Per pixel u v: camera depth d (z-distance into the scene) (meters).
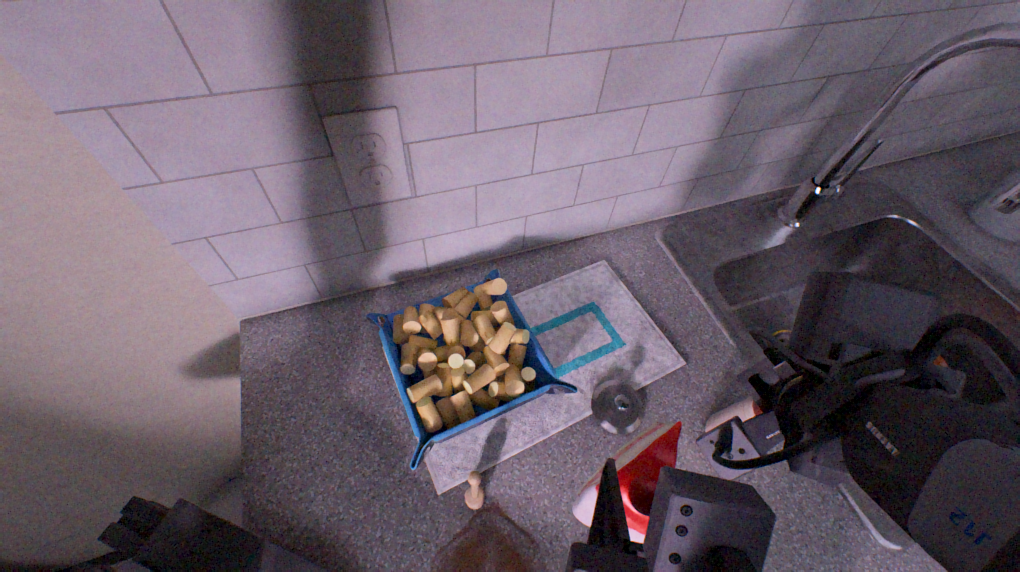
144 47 0.314
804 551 0.466
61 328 0.487
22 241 0.395
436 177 0.505
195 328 0.562
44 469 0.692
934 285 0.785
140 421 0.682
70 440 0.656
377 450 0.494
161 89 0.338
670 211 0.746
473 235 0.610
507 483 0.484
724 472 0.376
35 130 0.332
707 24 0.471
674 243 0.716
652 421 0.538
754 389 0.388
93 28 0.296
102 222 0.407
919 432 0.202
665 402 0.554
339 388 0.533
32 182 0.360
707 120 0.595
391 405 0.526
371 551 0.437
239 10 0.317
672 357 0.588
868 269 0.882
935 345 0.213
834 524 0.484
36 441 0.629
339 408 0.519
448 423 0.491
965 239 0.779
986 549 0.156
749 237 0.738
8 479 0.678
